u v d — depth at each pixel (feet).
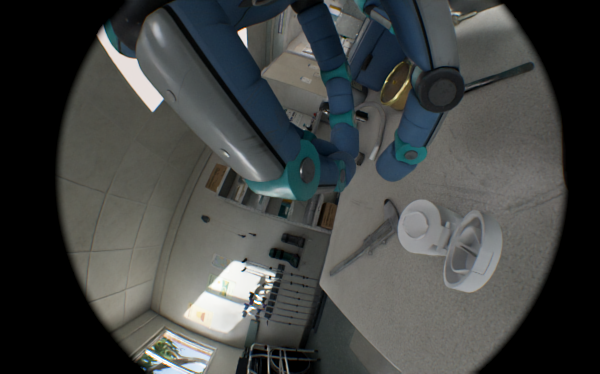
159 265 4.578
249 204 6.854
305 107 8.951
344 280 0.864
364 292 0.640
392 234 0.642
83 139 1.144
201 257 5.425
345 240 1.081
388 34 0.777
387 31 0.759
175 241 5.263
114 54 1.136
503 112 0.238
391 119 0.973
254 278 5.770
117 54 1.210
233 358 3.431
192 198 6.166
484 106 0.310
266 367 3.094
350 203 1.233
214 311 4.668
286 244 6.671
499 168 0.249
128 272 2.724
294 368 3.247
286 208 5.999
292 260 6.337
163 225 4.971
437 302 0.292
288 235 6.474
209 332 4.140
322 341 4.062
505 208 0.211
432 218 0.303
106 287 1.581
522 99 0.166
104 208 1.992
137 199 3.347
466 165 0.371
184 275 4.864
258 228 6.599
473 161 0.345
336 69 0.218
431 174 0.526
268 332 4.917
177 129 4.649
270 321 5.168
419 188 0.574
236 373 2.442
